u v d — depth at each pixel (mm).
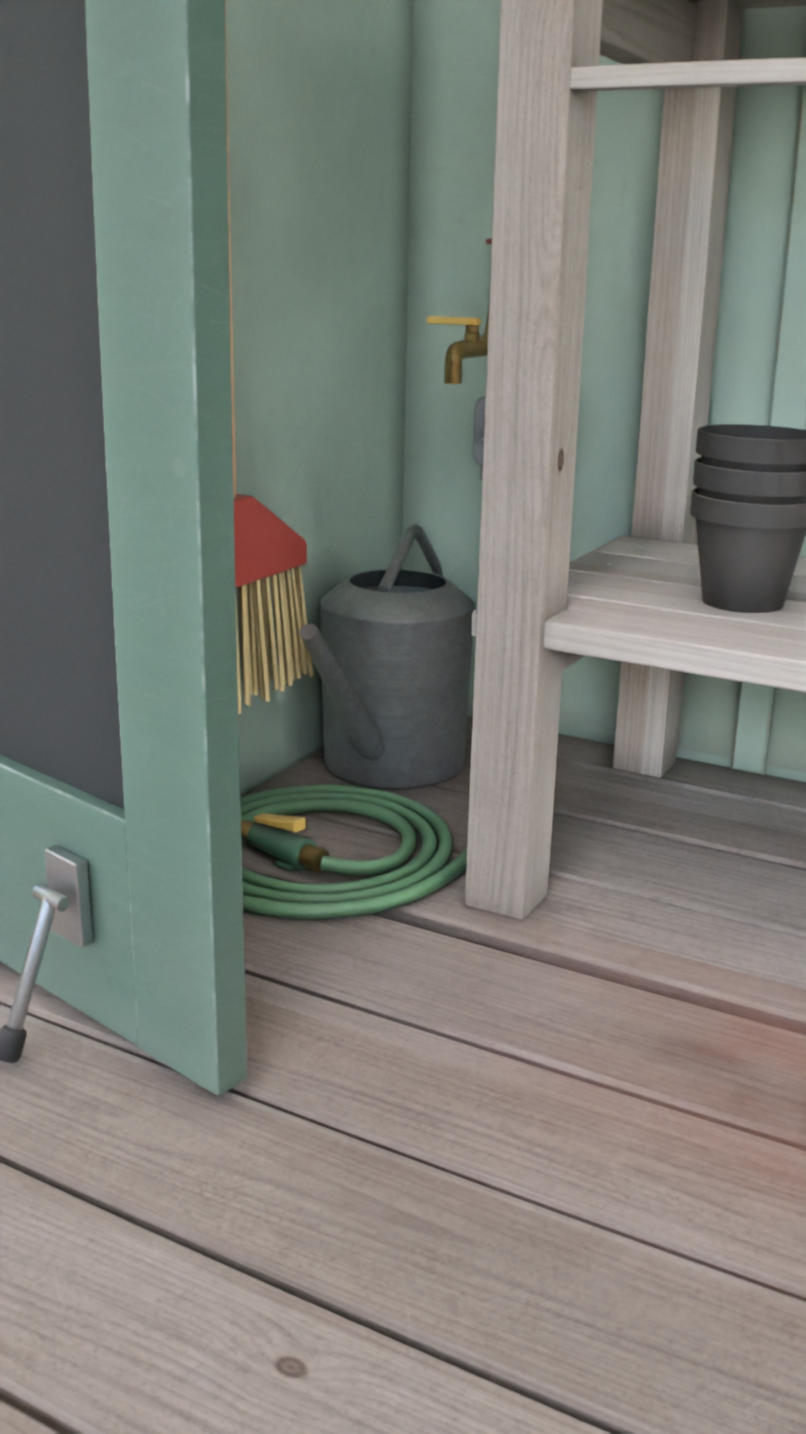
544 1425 677
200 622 806
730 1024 1045
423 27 1503
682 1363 717
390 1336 746
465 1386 701
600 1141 905
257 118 1284
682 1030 1036
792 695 1522
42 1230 809
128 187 753
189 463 776
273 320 1372
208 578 800
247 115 1269
